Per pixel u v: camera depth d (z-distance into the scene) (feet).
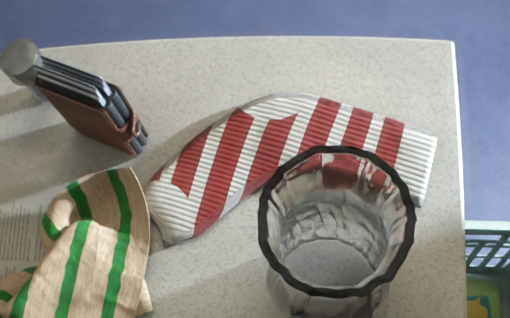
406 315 1.607
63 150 1.669
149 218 1.620
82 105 1.378
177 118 1.670
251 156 1.628
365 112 1.641
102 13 4.855
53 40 4.842
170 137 1.665
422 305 1.609
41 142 1.673
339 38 1.684
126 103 1.448
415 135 1.621
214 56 1.686
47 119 1.680
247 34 4.803
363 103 1.663
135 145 1.604
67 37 4.841
